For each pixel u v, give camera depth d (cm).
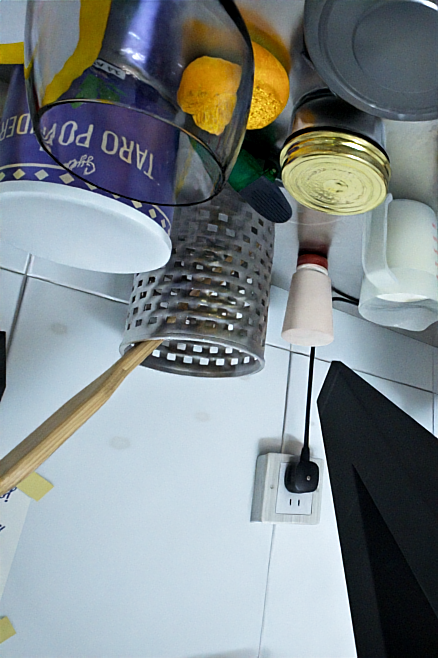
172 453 68.1
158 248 44.5
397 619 8.5
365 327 95.4
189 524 67.9
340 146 45.4
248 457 74.9
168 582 65.2
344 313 92.6
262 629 72.3
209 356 66.9
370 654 8.6
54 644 57.2
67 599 58.5
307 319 69.2
